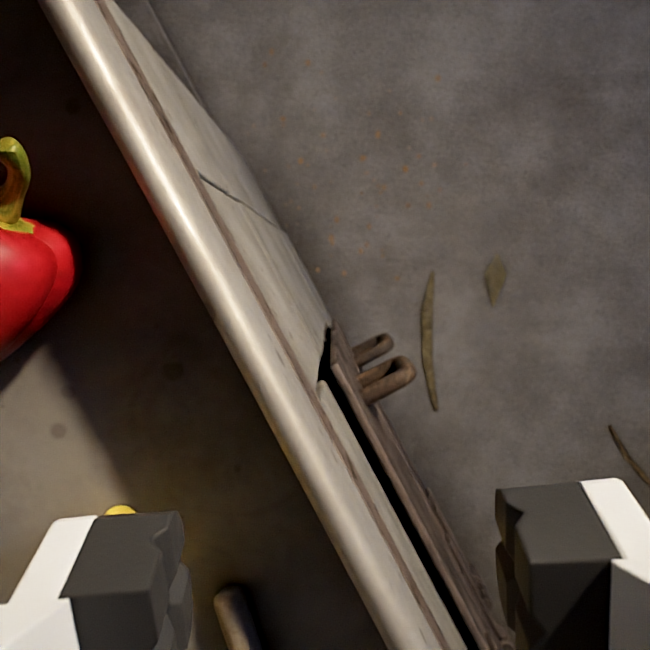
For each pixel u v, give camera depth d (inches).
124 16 20.45
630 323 47.96
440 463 48.60
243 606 14.69
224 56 47.13
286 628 15.21
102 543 3.68
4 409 14.98
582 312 47.94
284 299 22.12
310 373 18.54
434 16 46.88
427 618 15.57
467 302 47.95
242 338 12.53
